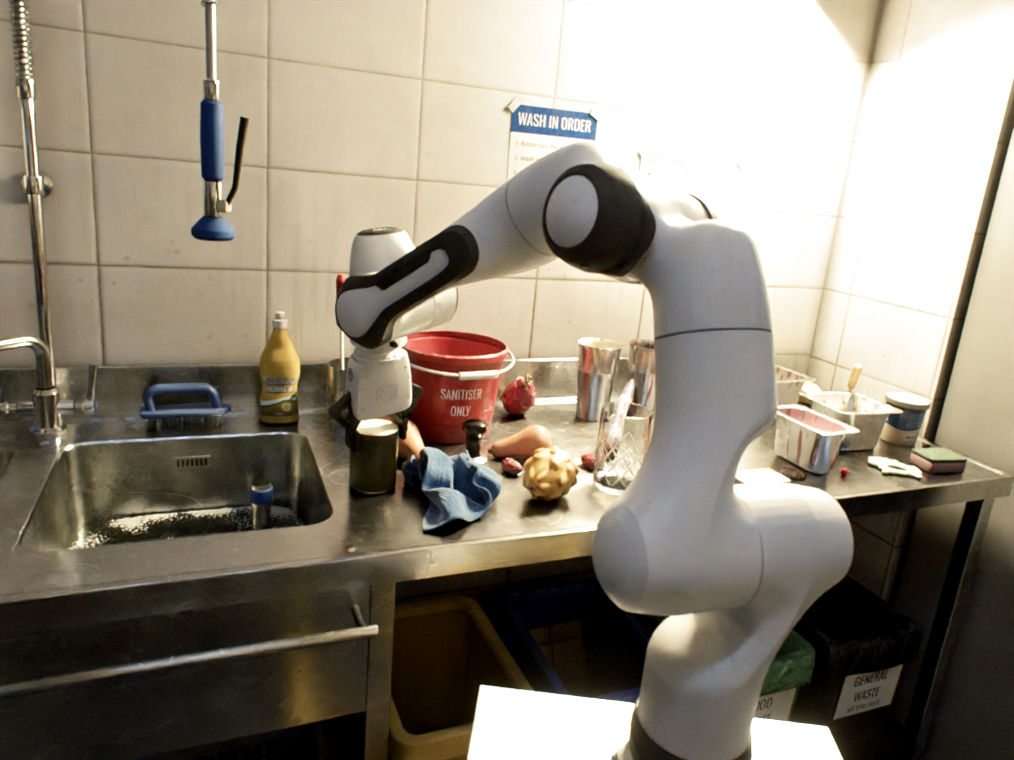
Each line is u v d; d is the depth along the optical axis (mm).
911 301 1818
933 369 1767
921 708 1734
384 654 1087
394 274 902
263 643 924
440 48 1480
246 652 911
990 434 1660
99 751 957
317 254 1496
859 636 1832
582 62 1606
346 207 1493
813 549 640
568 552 1138
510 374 1729
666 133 1735
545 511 1200
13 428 1320
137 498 1349
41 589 868
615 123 1676
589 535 1145
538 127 1605
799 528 641
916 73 1792
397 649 1598
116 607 887
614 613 1698
